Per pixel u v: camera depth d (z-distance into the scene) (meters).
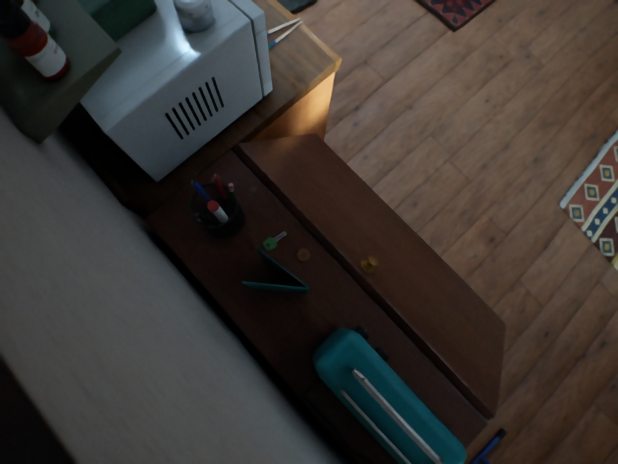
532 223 1.823
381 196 1.840
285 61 0.960
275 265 0.632
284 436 0.473
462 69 2.004
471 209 1.833
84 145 0.785
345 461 0.674
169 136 0.766
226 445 0.304
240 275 0.721
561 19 2.109
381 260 0.795
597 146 1.927
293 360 0.689
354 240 0.785
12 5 0.380
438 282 0.884
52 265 0.279
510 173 1.878
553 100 1.980
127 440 0.195
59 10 0.500
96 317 0.282
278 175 0.780
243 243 0.734
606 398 1.645
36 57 0.422
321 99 1.081
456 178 1.867
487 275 1.765
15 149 0.392
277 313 0.707
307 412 0.750
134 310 0.367
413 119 1.933
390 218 0.970
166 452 0.220
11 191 0.304
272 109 0.930
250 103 0.897
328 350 0.557
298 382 0.681
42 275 0.253
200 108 0.768
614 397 1.647
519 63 2.026
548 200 1.851
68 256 0.322
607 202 1.851
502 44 2.051
